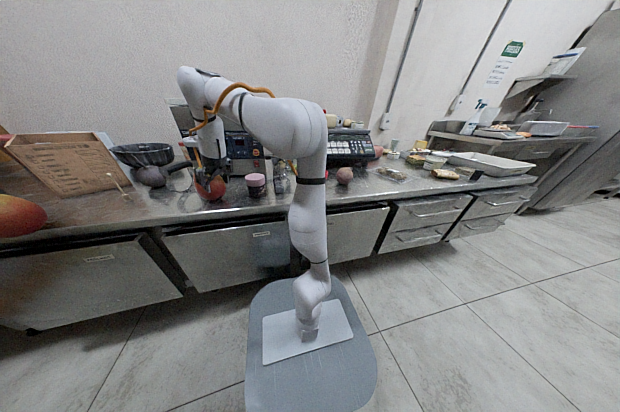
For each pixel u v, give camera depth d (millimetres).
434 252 1418
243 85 274
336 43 1105
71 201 609
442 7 1157
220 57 1000
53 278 533
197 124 431
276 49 1044
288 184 819
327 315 673
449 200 872
